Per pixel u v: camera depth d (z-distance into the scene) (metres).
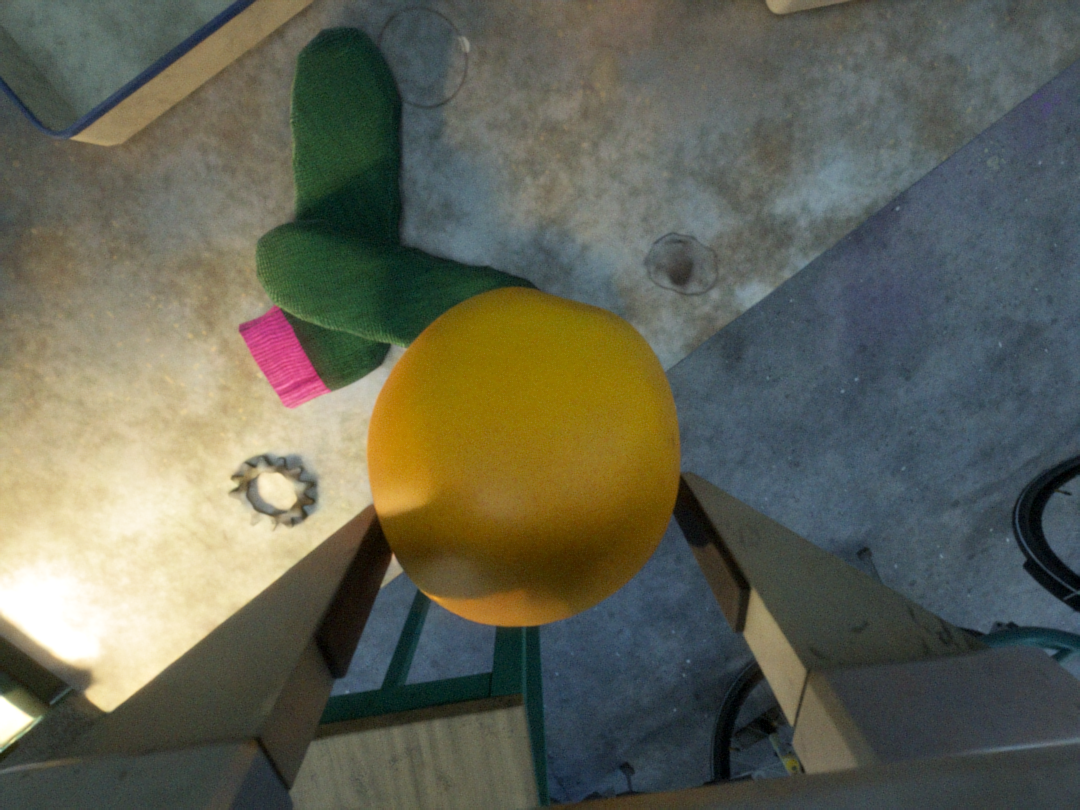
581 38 0.259
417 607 0.987
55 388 0.276
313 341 0.273
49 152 0.249
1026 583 1.470
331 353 0.276
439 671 1.358
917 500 1.368
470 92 0.260
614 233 0.283
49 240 0.258
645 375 0.069
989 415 1.326
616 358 0.067
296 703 0.057
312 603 0.067
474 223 0.275
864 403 1.285
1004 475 1.375
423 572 0.067
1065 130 1.166
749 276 0.296
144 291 0.268
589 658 1.393
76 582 0.303
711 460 1.283
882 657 0.053
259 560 0.310
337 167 0.255
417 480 0.061
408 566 0.070
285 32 0.246
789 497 1.330
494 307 0.071
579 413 0.061
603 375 0.064
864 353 1.252
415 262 0.267
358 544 0.080
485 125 0.264
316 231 0.254
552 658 1.382
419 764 0.390
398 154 0.259
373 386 0.291
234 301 0.273
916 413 1.305
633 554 0.067
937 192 1.173
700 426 1.258
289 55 0.249
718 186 0.282
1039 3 0.275
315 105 0.247
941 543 1.409
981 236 1.208
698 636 1.409
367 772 0.388
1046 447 1.366
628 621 1.376
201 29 0.218
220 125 0.253
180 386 0.281
